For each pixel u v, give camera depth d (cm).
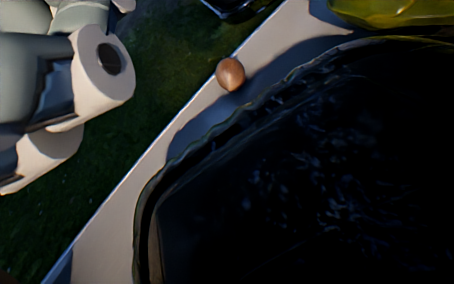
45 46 5.5
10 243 199.9
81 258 27.1
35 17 10.6
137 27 343.6
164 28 257.2
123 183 29.2
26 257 169.7
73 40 6.3
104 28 7.5
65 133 7.8
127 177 29.3
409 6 15.7
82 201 159.7
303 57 22.7
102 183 155.3
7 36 5.1
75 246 28.9
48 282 28.9
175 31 229.2
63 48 5.8
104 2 8.5
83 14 7.7
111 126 196.1
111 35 7.7
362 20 17.2
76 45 6.1
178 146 26.3
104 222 27.6
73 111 6.4
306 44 23.5
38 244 168.2
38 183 234.2
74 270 26.8
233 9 155.6
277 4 146.2
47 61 5.3
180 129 27.8
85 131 229.9
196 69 159.7
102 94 5.9
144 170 27.9
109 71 6.5
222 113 24.8
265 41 27.4
